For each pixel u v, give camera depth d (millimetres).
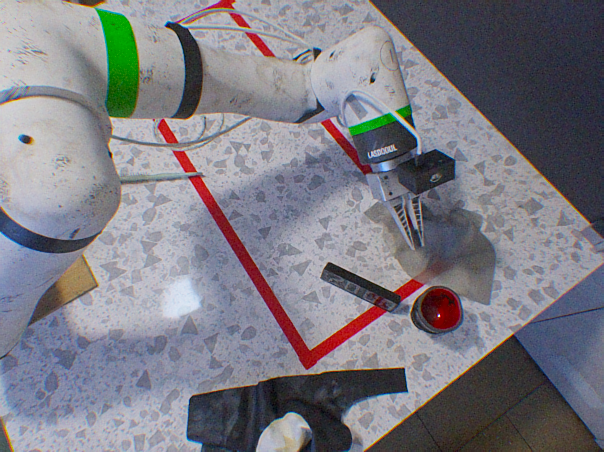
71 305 790
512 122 903
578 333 1269
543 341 1455
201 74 500
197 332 774
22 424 712
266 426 660
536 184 902
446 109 974
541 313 1382
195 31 1055
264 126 949
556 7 691
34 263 372
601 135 743
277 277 816
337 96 599
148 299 796
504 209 878
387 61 554
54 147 330
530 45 769
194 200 876
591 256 841
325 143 934
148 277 812
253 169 906
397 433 1483
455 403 1523
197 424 691
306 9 1089
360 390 727
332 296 803
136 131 939
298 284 811
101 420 716
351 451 704
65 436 706
